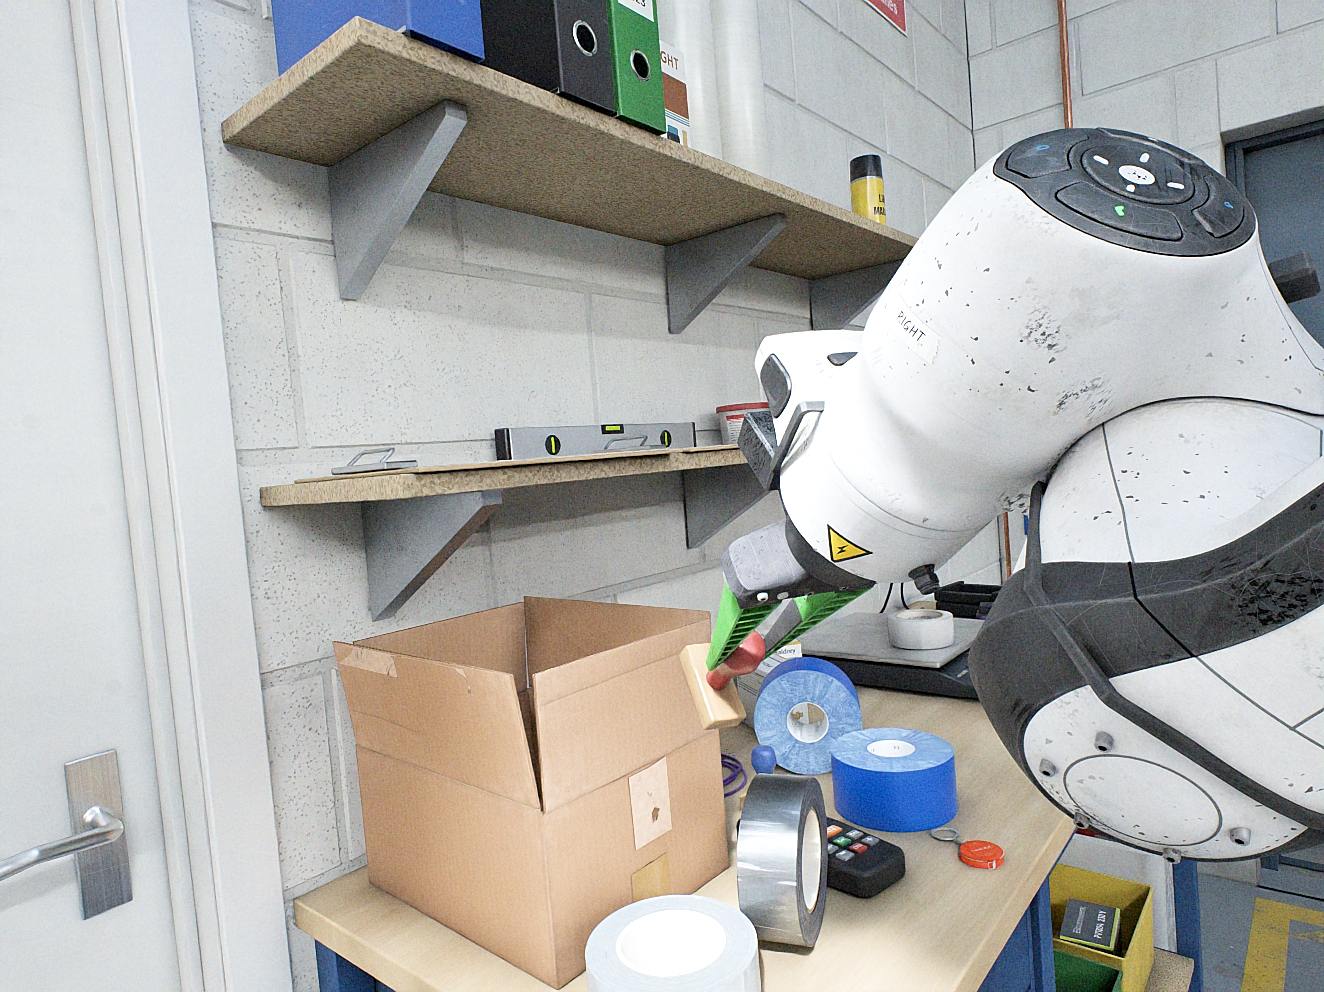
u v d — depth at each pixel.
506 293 1.072
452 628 0.913
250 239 0.823
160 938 0.804
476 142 0.844
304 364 0.858
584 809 0.668
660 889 0.732
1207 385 0.245
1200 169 0.236
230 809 0.772
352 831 0.881
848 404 0.311
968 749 1.063
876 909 0.718
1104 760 0.207
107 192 0.765
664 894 0.736
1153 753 0.198
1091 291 0.222
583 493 1.169
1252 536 0.178
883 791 0.857
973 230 0.240
